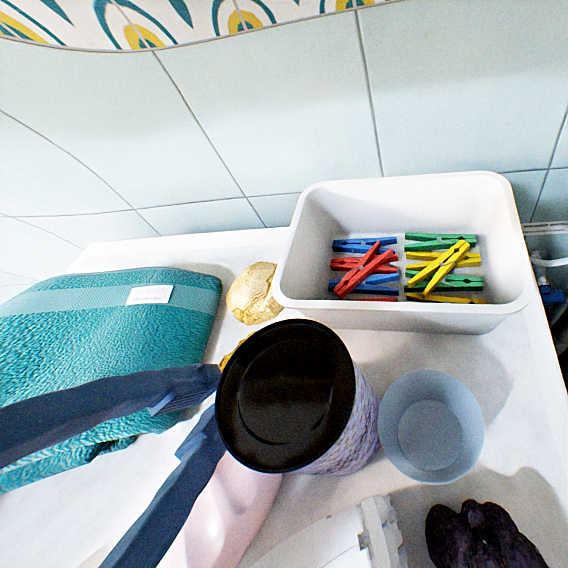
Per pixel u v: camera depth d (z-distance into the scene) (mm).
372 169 397
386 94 319
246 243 398
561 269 548
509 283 247
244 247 394
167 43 289
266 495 214
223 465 224
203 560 201
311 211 326
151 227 525
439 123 341
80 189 460
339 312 254
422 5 254
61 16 291
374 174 403
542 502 207
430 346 279
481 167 384
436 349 277
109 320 301
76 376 271
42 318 312
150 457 266
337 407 153
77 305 318
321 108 336
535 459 218
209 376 213
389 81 308
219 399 165
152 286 317
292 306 243
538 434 226
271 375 168
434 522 189
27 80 342
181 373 205
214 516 207
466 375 260
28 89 349
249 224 502
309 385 161
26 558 257
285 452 145
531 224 460
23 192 477
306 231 312
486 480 216
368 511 152
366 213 342
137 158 405
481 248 325
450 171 392
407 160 383
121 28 286
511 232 249
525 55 279
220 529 204
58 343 295
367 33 274
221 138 374
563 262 357
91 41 299
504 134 346
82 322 306
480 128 343
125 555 141
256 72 308
